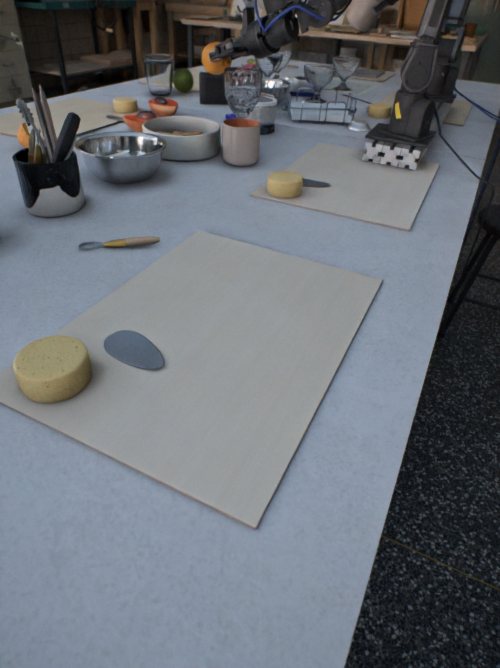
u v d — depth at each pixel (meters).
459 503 1.239
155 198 0.821
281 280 0.608
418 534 1.163
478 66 5.274
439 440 1.409
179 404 0.425
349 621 0.290
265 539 0.330
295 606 0.295
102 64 5.112
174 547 0.322
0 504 0.342
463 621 1.008
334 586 0.306
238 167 0.976
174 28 6.553
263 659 0.272
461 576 1.085
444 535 1.164
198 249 0.667
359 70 2.060
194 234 0.705
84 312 0.532
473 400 1.553
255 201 0.830
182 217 0.762
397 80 1.973
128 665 0.266
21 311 0.535
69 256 0.642
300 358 0.484
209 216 0.770
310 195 0.855
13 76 4.279
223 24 3.826
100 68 4.925
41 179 0.699
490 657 0.955
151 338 0.500
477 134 1.289
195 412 0.418
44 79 5.089
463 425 1.462
